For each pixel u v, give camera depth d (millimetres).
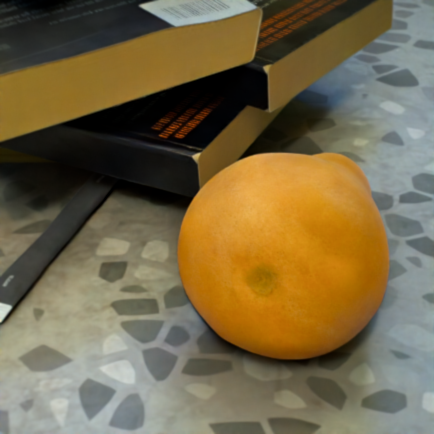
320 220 338
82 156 435
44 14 413
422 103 531
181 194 427
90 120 430
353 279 342
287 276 339
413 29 601
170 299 401
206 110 441
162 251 425
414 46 583
